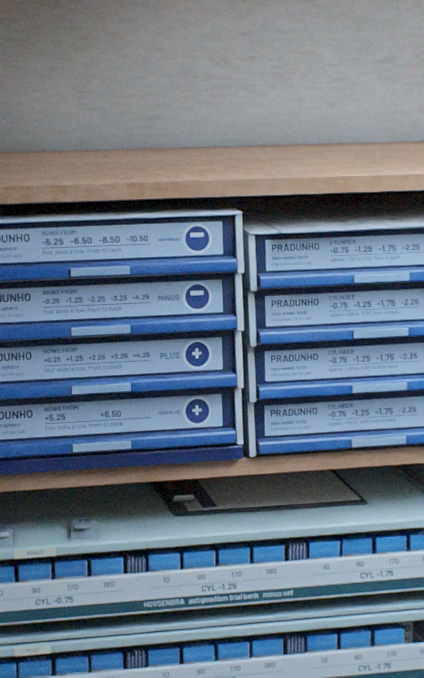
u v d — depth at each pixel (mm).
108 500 2346
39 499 2349
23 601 2176
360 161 2315
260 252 2191
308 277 2191
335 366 2238
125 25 2409
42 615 2184
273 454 2239
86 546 2185
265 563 2243
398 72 2506
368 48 2490
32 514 2290
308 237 2204
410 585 2287
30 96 2397
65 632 2203
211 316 2175
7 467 2147
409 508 2316
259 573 2238
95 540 2195
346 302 2227
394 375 2256
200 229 2164
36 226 2121
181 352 2185
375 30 2488
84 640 2204
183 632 2231
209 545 2250
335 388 2224
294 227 2201
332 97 2491
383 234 2225
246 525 2250
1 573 2174
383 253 2225
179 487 2357
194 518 2276
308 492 2366
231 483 2403
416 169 2242
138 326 2148
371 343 2247
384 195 2459
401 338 2256
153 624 2228
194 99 2448
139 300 2161
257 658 2259
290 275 2187
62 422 2167
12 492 2378
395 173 2206
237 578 2233
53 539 2198
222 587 2230
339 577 2263
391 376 2255
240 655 2261
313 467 2248
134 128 2437
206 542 2219
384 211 2321
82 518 2243
